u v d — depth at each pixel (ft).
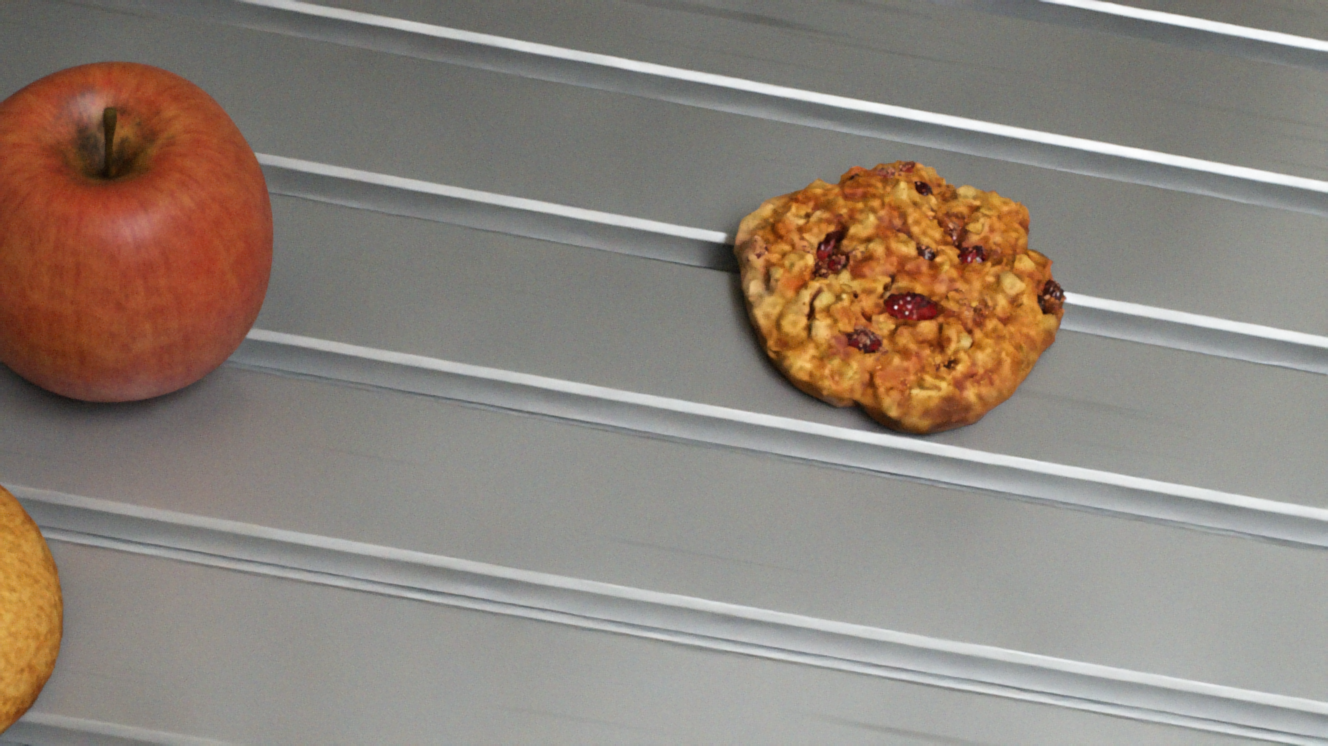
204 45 1.718
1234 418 1.642
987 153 1.796
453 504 1.516
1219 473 1.613
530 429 1.558
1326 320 1.706
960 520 1.562
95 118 1.441
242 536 1.491
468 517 1.512
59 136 1.427
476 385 1.592
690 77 1.768
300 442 1.529
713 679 1.467
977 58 1.815
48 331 1.412
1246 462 1.621
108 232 1.382
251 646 1.438
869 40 1.811
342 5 1.759
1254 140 1.803
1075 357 1.655
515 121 1.714
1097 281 1.699
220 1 1.757
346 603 1.464
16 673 1.350
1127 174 1.798
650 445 1.564
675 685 1.461
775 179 1.715
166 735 1.397
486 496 1.523
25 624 1.359
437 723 1.424
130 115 1.442
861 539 1.542
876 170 1.697
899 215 1.646
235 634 1.441
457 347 1.589
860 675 1.483
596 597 1.502
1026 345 1.620
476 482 1.529
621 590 1.498
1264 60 1.894
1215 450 1.624
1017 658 1.508
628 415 1.600
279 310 1.588
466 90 1.726
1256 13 1.886
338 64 1.724
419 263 1.627
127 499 1.487
